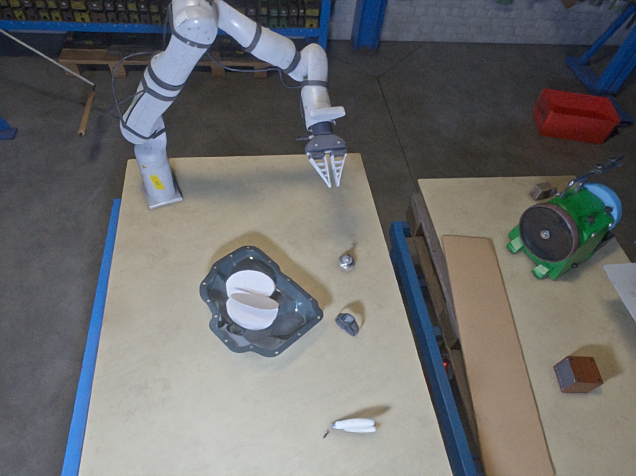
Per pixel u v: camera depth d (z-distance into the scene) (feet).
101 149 9.376
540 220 5.256
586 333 5.192
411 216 6.431
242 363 3.918
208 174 5.246
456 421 4.936
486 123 11.155
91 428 3.495
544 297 5.442
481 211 6.215
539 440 4.371
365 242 4.851
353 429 3.610
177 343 3.974
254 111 10.597
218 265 4.231
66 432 6.089
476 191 6.445
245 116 10.455
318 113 3.553
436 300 5.773
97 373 3.753
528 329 5.153
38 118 9.766
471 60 12.899
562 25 13.443
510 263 5.710
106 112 10.090
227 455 3.468
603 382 4.843
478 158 10.322
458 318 5.109
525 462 4.236
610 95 12.092
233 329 4.048
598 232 5.196
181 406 3.655
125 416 3.571
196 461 3.424
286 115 10.617
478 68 12.673
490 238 5.932
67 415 6.218
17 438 5.990
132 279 4.318
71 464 3.766
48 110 9.951
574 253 5.198
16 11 9.169
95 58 10.510
